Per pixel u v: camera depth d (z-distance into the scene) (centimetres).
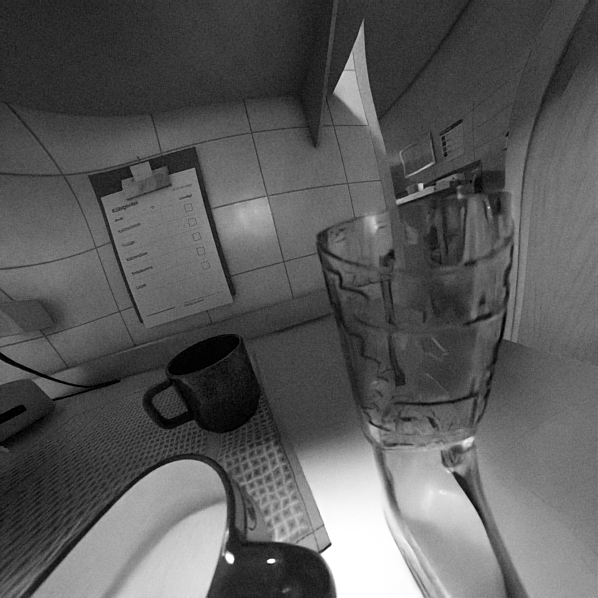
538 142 57.2
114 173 28.6
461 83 115.3
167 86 25.1
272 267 41.4
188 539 8.5
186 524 9.1
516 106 58.8
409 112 157.0
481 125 112.1
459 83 116.1
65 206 28.3
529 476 8.8
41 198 27.4
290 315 43.1
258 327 41.9
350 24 23.7
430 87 132.1
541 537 7.4
